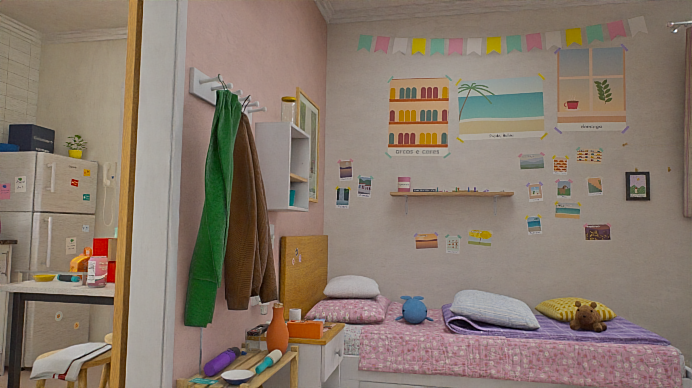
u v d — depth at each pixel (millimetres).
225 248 1726
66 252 3556
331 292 2831
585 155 3213
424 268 3368
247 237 1814
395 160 3466
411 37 3510
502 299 2624
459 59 3429
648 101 3162
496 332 2408
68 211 3578
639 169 3142
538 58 3322
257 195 1890
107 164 3871
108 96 3981
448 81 3432
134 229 1553
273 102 2493
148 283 1529
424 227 3389
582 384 2222
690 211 2982
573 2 3287
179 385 1562
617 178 3165
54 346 3448
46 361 1892
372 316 2632
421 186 3415
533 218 3249
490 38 3393
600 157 3194
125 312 1578
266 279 1941
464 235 3331
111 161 3929
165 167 1548
